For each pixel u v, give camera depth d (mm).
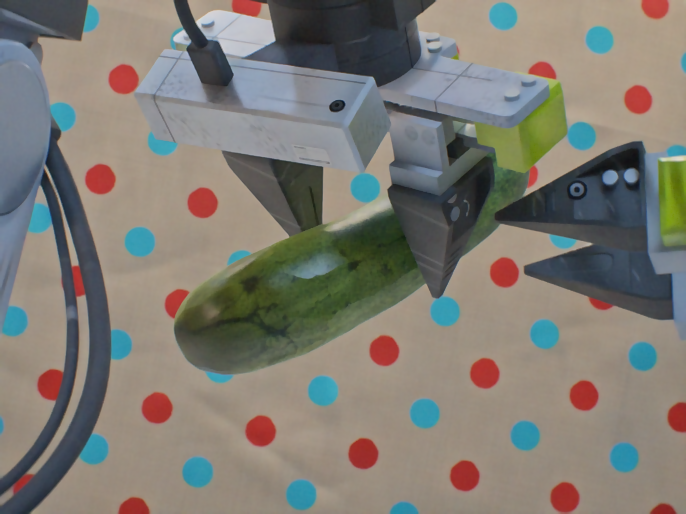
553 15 1316
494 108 732
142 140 1270
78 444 430
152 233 1262
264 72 728
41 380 1240
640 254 818
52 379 1241
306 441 1254
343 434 1257
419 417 1264
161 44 1281
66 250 485
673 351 1291
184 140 749
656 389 1286
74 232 486
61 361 1243
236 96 723
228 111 722
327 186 1280
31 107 491
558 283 829
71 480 1233
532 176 1297
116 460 1238
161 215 1265
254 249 1268
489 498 1262
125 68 1276
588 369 1282
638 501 1273
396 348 1269
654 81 1317
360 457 1256
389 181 1286
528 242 1290
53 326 1246
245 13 1291
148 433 1243
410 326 1273
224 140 737
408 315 1274
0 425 1233
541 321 1283
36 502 415
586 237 761
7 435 1232
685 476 1279
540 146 744
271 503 1245
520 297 1284
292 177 818
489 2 1312
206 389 1251
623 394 1283
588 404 1279
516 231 1291
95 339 458
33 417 1236
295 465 1250
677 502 1276
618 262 819
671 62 1321
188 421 1247
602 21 1320
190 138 746
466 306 1279
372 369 1266
